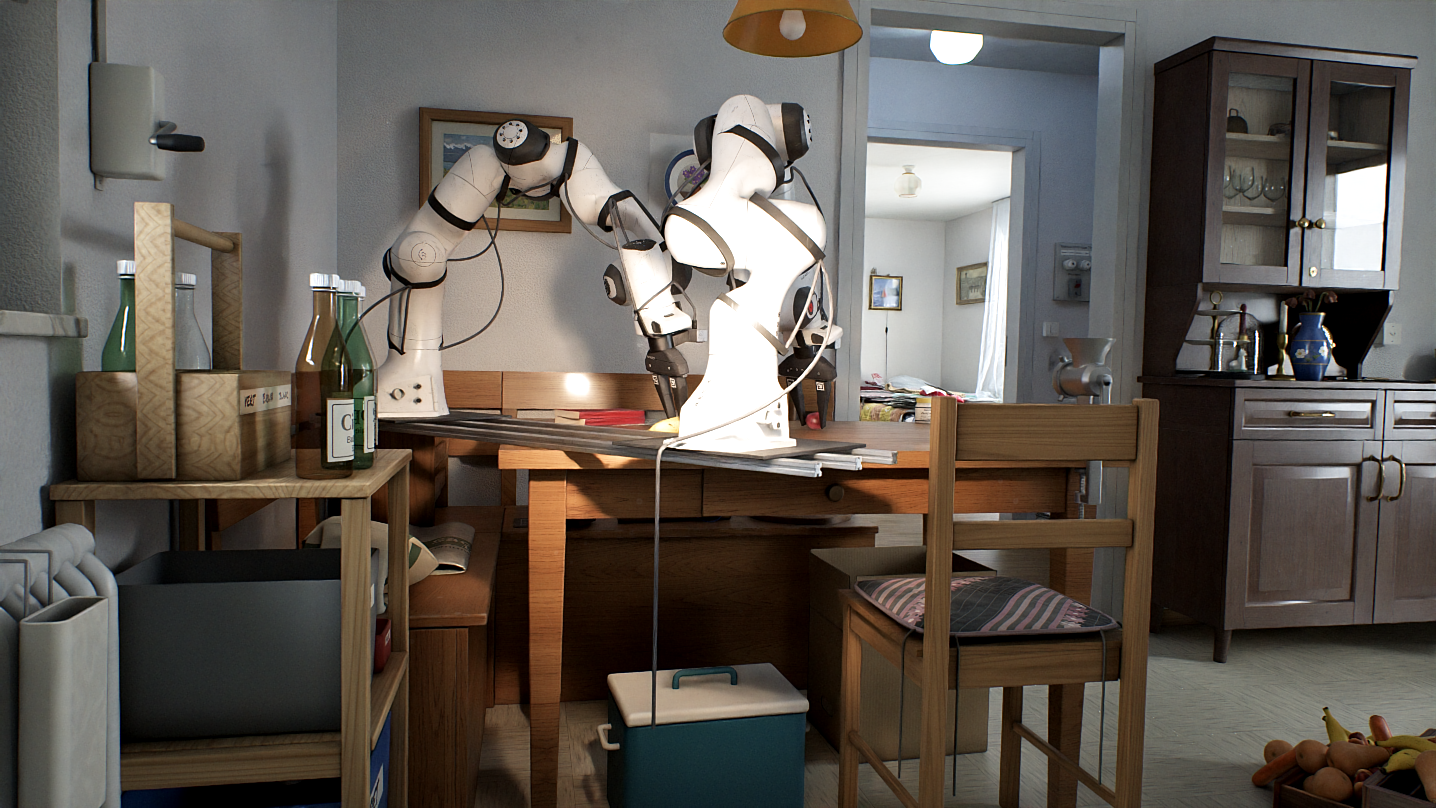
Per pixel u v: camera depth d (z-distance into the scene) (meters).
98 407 1.122
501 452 1.590
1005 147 4.907
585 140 2.871
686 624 2.552
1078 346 1.785
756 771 1.809
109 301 1.265
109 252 1.264
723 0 2.930
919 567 2.469
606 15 2.863
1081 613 1.643
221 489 1.126
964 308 9.697
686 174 2.920
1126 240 3.233
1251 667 2.906
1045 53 4.604
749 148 1.541
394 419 1.888
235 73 1.793
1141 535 1.525
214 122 1.677
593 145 2.876
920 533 5.068
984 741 2.225
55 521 1.127
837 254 3.046
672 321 1.814
